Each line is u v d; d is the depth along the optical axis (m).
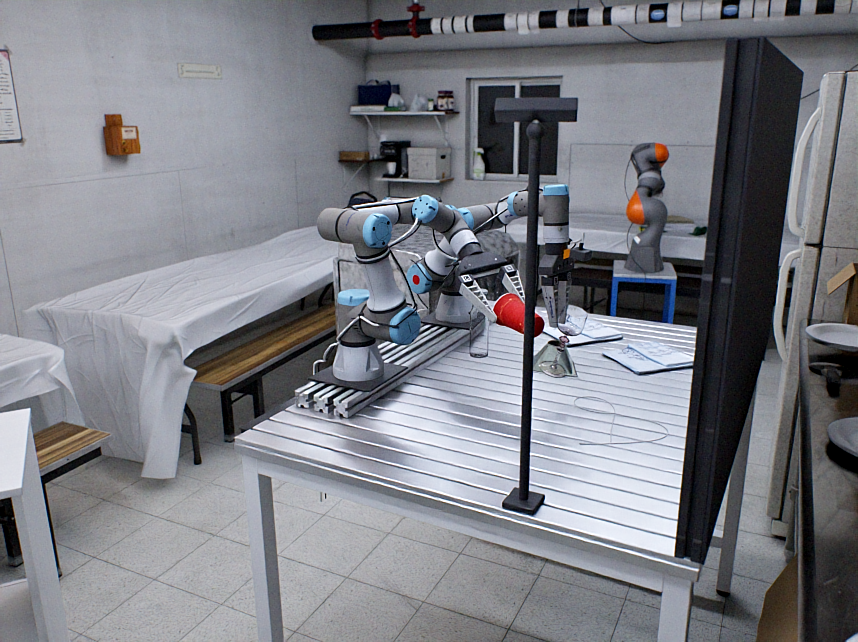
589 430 1.595
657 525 1.228
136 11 4.136
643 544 1.175
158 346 2.973
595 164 5.707
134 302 3.327
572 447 1.509
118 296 3.432
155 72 4.309
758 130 0.989
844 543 1.207
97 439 2.645
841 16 4.813
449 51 6.066
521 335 2.245
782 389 2.678
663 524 1.231
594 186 5.755
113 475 3.281
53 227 3.827
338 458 1.469
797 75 1.715
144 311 3.177
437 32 5.165
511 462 1.448
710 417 1.057
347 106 6.183
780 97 1.292
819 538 1.221
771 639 1.294
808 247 2.451
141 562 2.653
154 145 4.367
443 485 1.362
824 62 4.863
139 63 4.197
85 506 3.028
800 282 2.488
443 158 6.235
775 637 1.280
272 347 3.636
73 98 3.842
